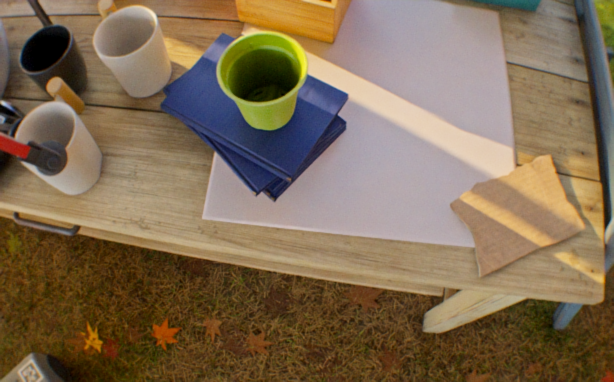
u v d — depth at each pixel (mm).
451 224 567
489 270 539
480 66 645
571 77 644
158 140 611
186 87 587
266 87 582
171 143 609
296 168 547
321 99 577
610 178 572
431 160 596
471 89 632
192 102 579
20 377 1062
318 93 580
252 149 556
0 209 1182
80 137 519
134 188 589
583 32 715
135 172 596
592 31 626
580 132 610
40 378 1064
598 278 538
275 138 560
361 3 685
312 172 592
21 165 604
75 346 1245
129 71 568
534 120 616
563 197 569
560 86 637
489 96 628
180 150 605
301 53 500
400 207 575
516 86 635
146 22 595
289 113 546
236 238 565
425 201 577
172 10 689
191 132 614
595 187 581
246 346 1250
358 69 643
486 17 678
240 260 1130
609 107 561
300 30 652
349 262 554
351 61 648
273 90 577
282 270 1121
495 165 592
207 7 689
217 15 682
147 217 575
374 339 1252
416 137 607
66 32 574
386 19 674
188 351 1244
